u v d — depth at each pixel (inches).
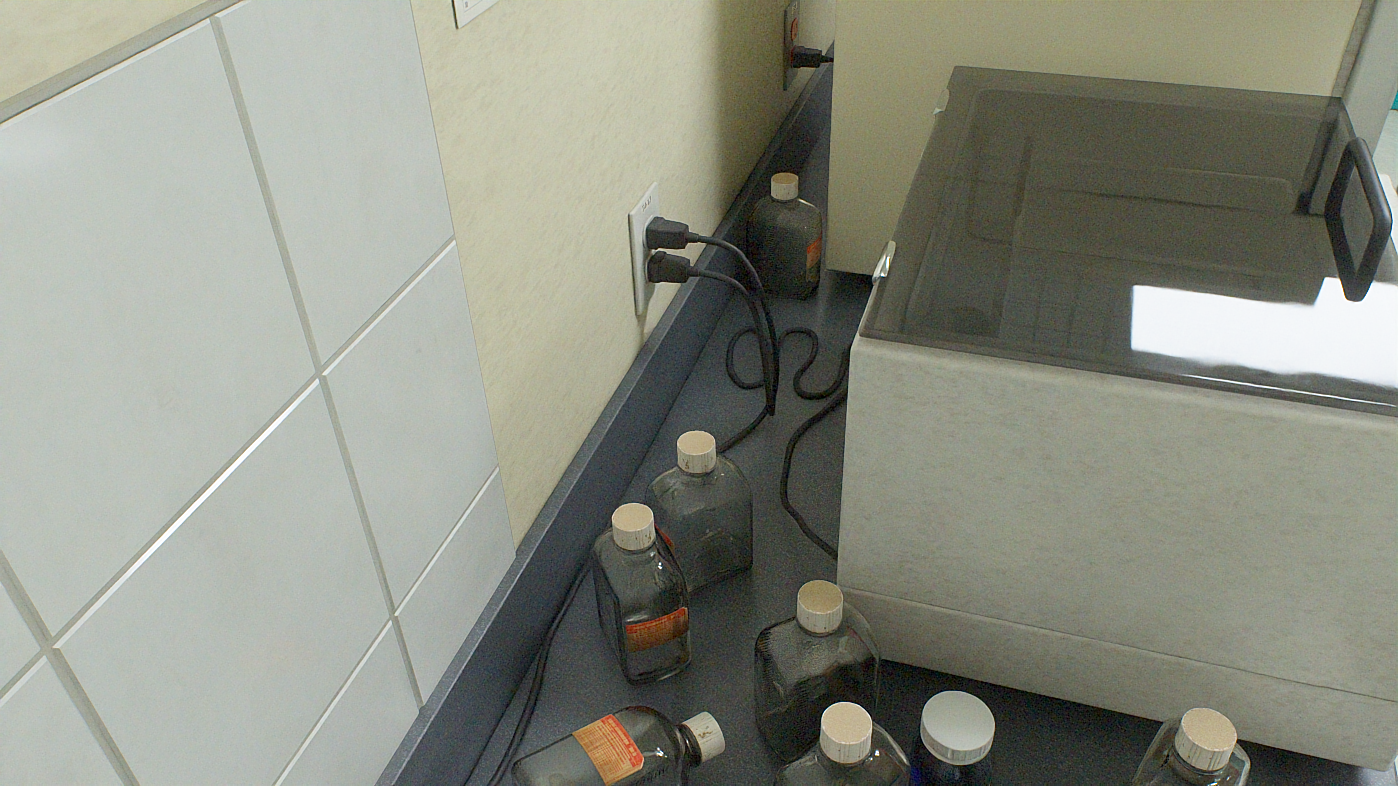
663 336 45.63
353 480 25.96
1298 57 42.42
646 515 34.02
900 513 31.79
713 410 47.88
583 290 38.23
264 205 21.31
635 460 44.59
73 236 17.16
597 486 40.74
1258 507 27.93
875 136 49.64
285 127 21.55
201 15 18.97
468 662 32.45
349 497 25.80
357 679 27.47
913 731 34.57
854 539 32.97
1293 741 32.31
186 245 19.50
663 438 46.47
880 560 33.15
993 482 30.07
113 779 19.90
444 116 27.59
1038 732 34.40
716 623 38.32
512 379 33.87
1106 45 44.32
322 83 22.42
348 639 26.78
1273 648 30.48
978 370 28.12
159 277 19.01
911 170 50.07
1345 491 26.89
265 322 21.90
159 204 18.74
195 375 20.24
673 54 43.22
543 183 33.74
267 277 21.74
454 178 28.55
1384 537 27.31
